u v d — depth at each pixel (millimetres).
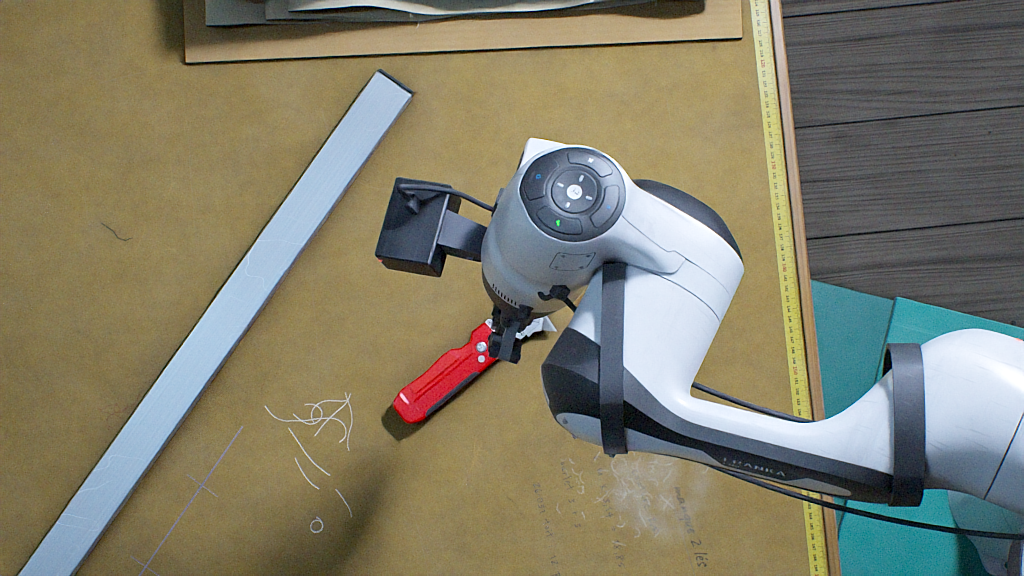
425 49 1748
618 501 1733
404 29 1749
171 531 1732
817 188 2569
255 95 1752
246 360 1740
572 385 1224
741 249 1744
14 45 1755
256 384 1739
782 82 1752
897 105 2574
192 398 1720
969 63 2577
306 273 1744
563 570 1730
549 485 1734
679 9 1749
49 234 1746
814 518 1732
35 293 1743
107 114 1751
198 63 1754
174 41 1755
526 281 1305
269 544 1731
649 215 1228
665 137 1750
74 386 1739
